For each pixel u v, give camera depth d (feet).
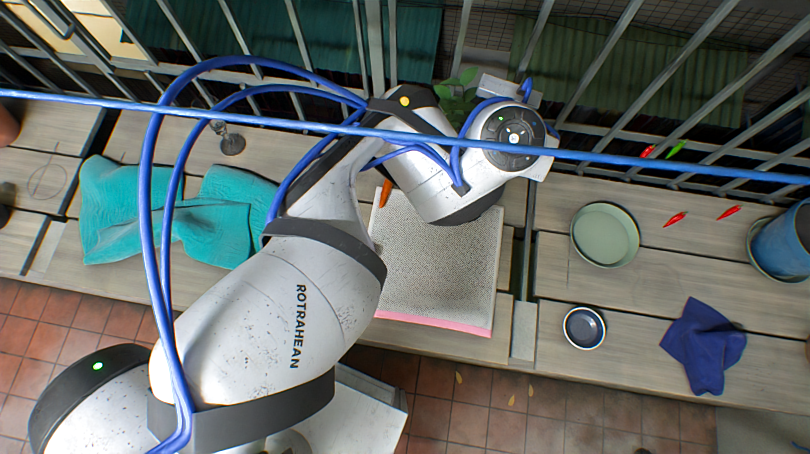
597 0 9.765
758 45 10.097
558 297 2.935
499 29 11.105
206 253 2.983
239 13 10.801
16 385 5.738
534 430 5.516
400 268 3.009
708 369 2.723
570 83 10.264
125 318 6.038
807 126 9.871
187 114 0.697
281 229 1.117
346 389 2.992
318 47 10.658
